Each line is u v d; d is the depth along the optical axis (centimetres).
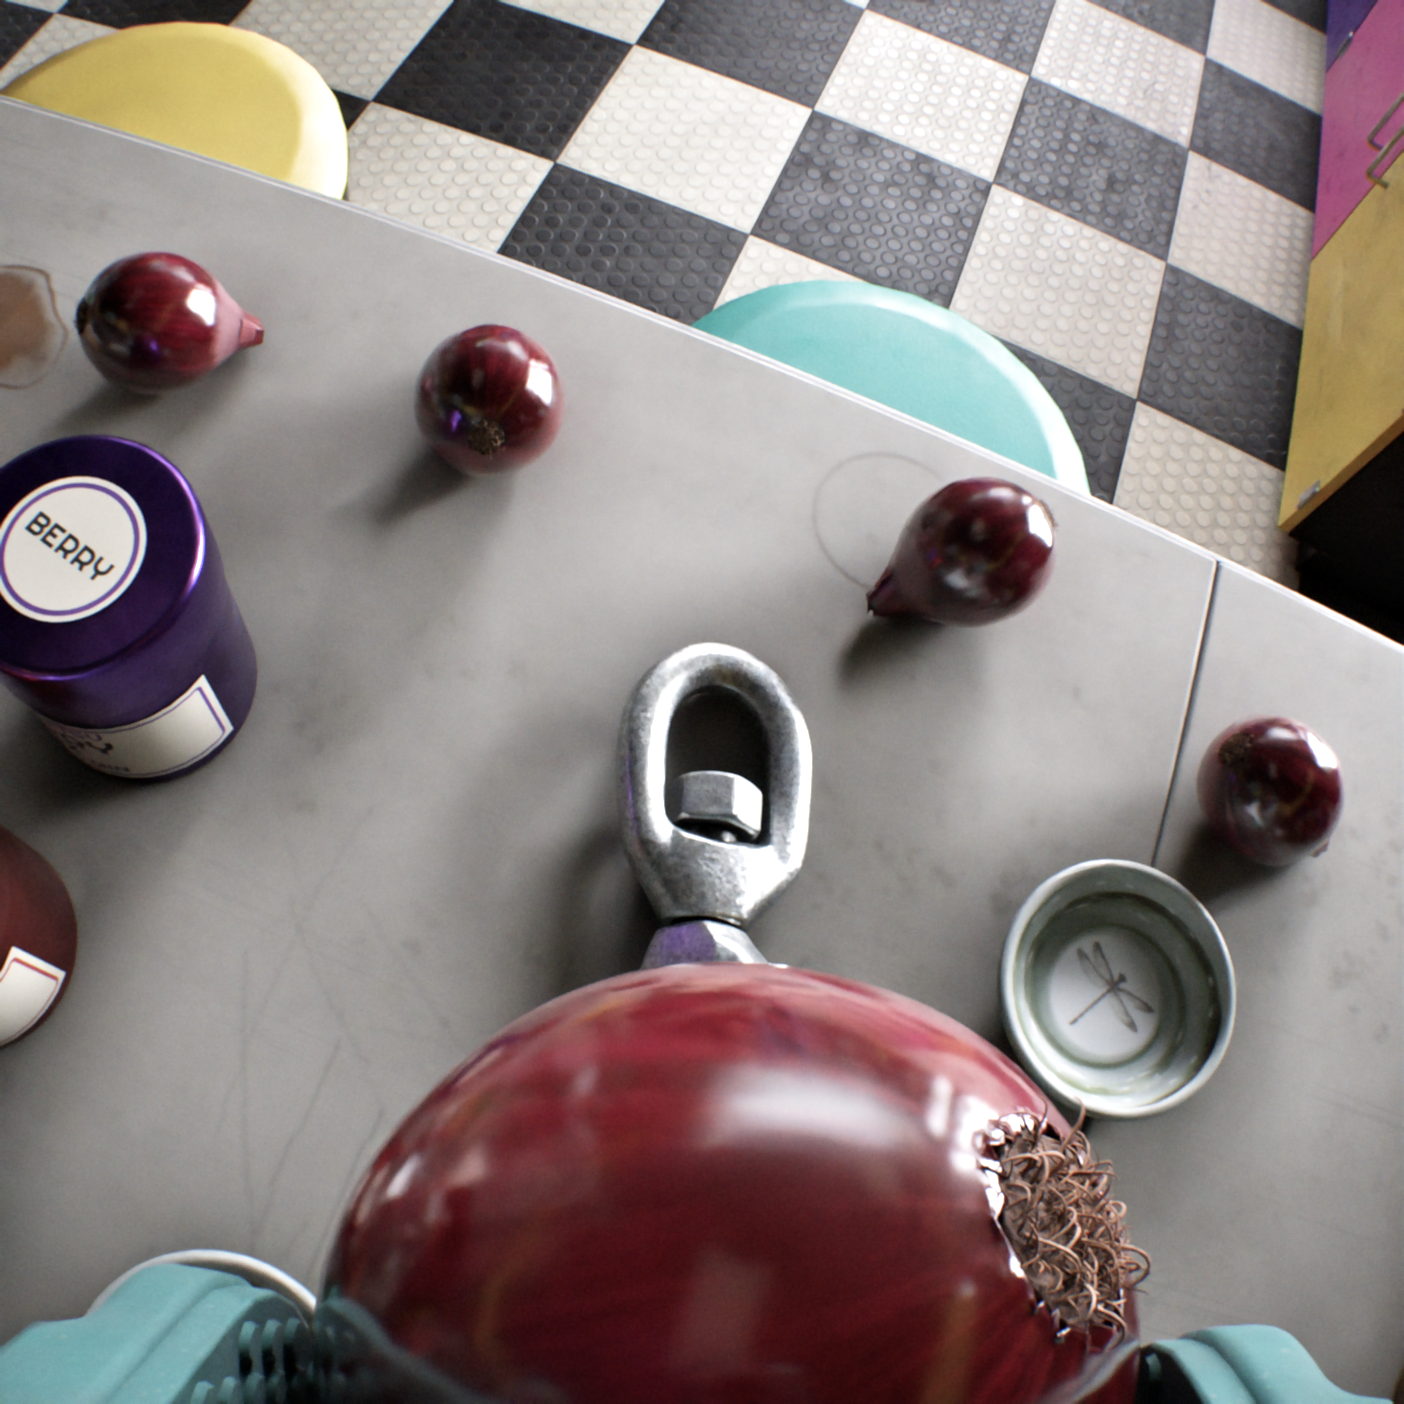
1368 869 49.9
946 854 47.2
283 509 47.9
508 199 169.0
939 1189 6.8
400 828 44.4
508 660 47.2
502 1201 7.0
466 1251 6.9
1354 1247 44.1
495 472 46.9
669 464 51.2
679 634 48.6
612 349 52.7
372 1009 42.1
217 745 43.3
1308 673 52.8
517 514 49.4
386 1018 42.0
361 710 45.7
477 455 45.7
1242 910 48.3
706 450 51.7
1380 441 140.1
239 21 175.1
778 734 46.2
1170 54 205.6
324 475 48.7
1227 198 193.4
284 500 48.0
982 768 48.7
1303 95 209.1
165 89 86.6
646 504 50.4
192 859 42.8
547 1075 7.7
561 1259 6.6
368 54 175.6
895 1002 8.5
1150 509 167.3
